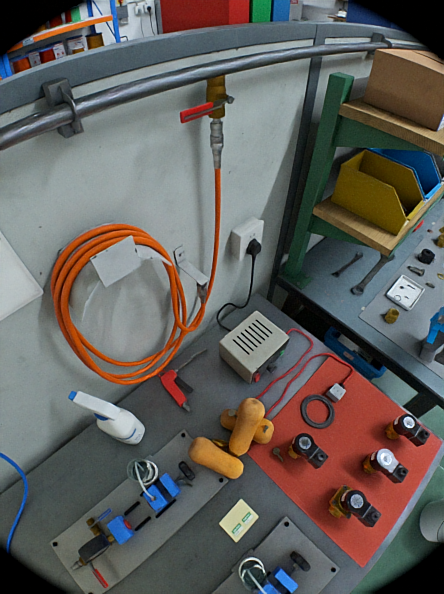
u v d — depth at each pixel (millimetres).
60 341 521
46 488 616
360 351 1307
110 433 600
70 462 655
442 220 1199
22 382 509
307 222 801
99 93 287
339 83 519
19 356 470
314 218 796
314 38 489
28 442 624
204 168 519
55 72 270
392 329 866
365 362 1172
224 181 578
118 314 594
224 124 486
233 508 600
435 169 753
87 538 547
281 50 415
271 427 656
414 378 773
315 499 604
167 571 525
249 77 456
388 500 592
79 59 278
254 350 733
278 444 679
